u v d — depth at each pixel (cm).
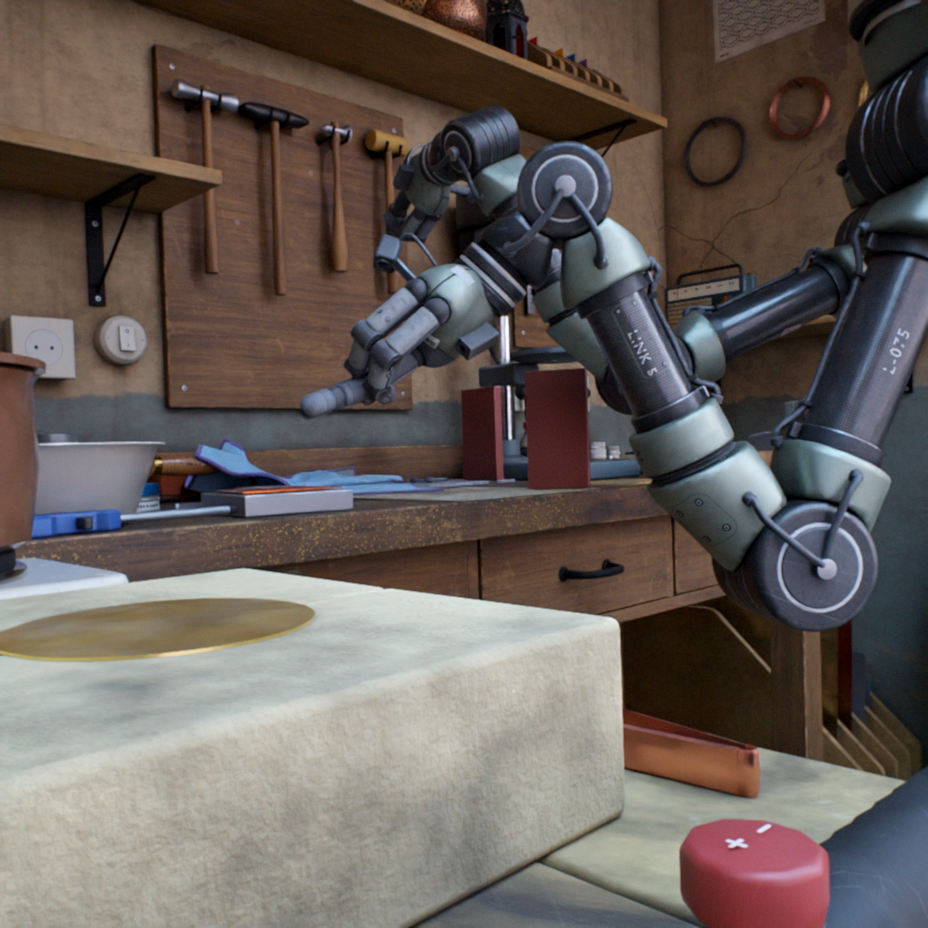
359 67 164.4
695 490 68.9
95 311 133.7
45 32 129.1
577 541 124.0
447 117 184.3
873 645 204.2
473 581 110.5
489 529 105.4
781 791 30.5
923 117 68.4
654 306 71.8
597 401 218.1
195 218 143.1
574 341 109.0
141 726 18.6
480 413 157.1
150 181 122.3
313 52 157.6
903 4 70.9
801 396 214.1
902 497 198.6
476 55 161.0
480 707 24.1
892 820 20.2
